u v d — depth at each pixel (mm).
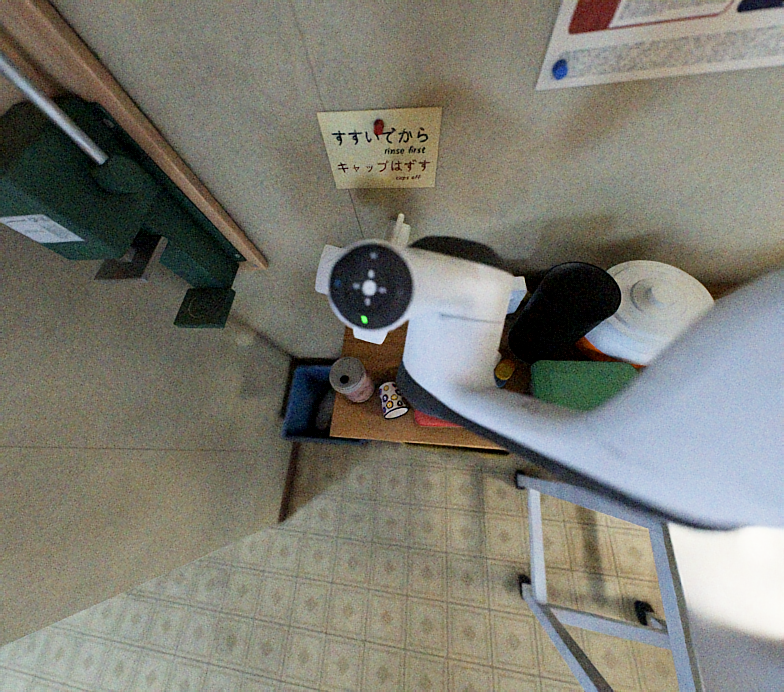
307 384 1333
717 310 115
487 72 288
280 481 1201
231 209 487
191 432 751
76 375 506
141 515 623
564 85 291
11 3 251
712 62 267
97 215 335
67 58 286
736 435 99
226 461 881
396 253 210
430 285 222
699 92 289
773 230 440
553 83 290
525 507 1124
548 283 458
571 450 159
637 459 129
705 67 270
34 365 452
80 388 512
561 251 520
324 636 1054
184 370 728
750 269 525
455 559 1090
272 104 330
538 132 336
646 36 254
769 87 282
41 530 462
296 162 396
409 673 980
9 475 427
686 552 394
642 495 132
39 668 1147
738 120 309
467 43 269
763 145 330
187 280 543
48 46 278
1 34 272
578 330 397
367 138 356
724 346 103
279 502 1194
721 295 554
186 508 738
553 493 786
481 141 351
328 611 1083
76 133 296
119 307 575
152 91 327
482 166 380
